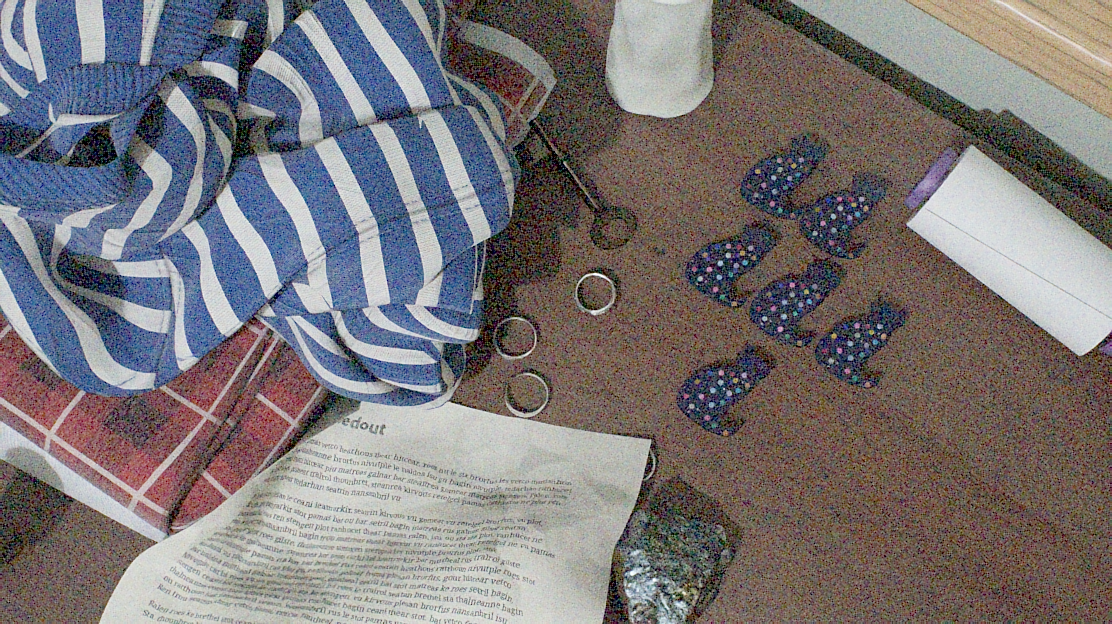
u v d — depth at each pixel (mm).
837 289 800
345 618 713
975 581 763
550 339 794
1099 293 749
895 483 775
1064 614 759
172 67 624
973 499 773
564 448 774
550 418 783
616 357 791
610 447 773
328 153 659
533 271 803
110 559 766
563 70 830
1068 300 753
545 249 805
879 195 802
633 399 786
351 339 706
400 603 715
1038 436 781
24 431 718
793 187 803
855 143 820
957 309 798
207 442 715
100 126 643
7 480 776
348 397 726
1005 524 770
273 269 665
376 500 758
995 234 755
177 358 672
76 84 623
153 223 639
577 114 824
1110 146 812
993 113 852
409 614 711
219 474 721
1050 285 753
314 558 747
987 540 768
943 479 776
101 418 711
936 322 796
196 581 739
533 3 840
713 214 810
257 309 664
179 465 709
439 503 756
